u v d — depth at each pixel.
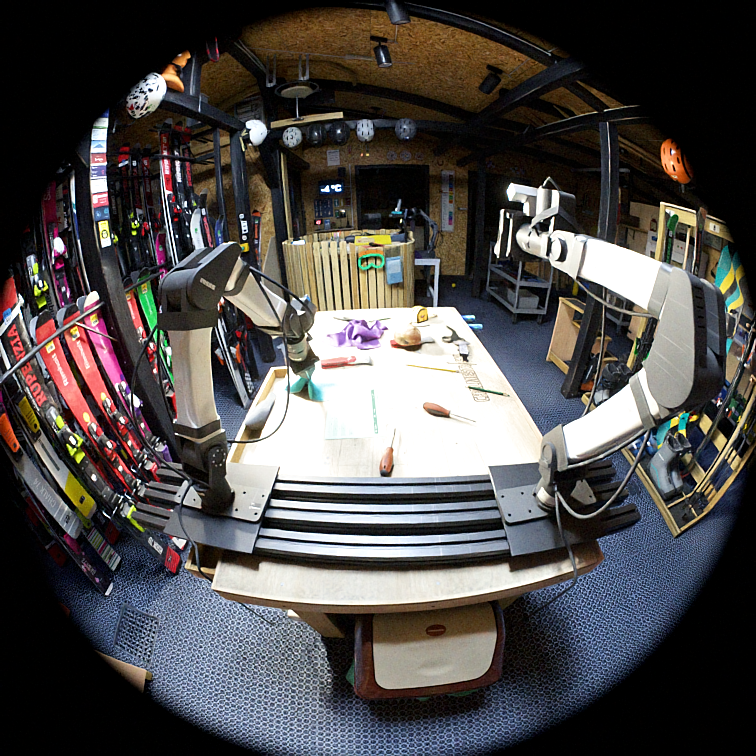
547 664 0.681
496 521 0.458
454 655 0.430
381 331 1.167
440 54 1.228
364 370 0.955
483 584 0.389
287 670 0.757
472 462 0.615
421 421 0.738
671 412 0.181
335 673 0.767
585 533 0.388
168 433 1.197
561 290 5.041
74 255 0.755
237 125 1.545
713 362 0.147
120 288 0.853
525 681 0.641
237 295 0.452
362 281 2.236
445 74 1.559
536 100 1.508
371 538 0.439
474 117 2.149
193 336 0.368
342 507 0.491
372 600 0.382
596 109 0.929
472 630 0.449
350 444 0.679
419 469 0.609
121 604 0.820
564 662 0.662
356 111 3.051
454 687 0.422
